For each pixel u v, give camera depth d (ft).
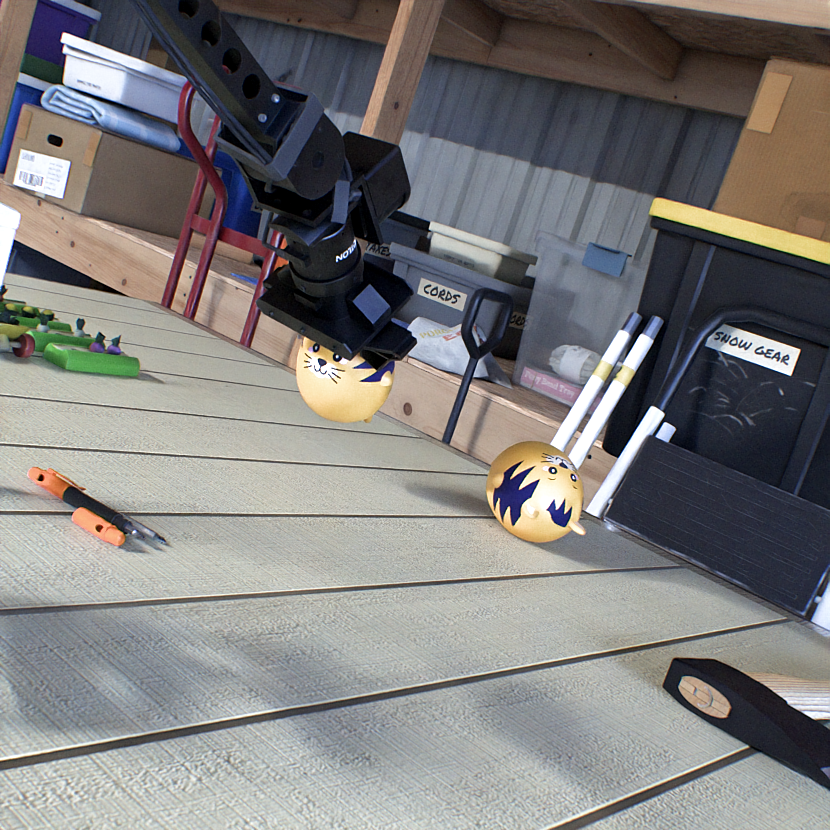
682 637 3.136
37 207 10.704
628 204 10.514
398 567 2.894
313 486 3.410
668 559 4.088
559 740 2.154
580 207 10.842
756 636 3.417
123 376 4.038
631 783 2.071
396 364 7.776
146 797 1.510
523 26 10.611
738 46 8.915
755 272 5.742
